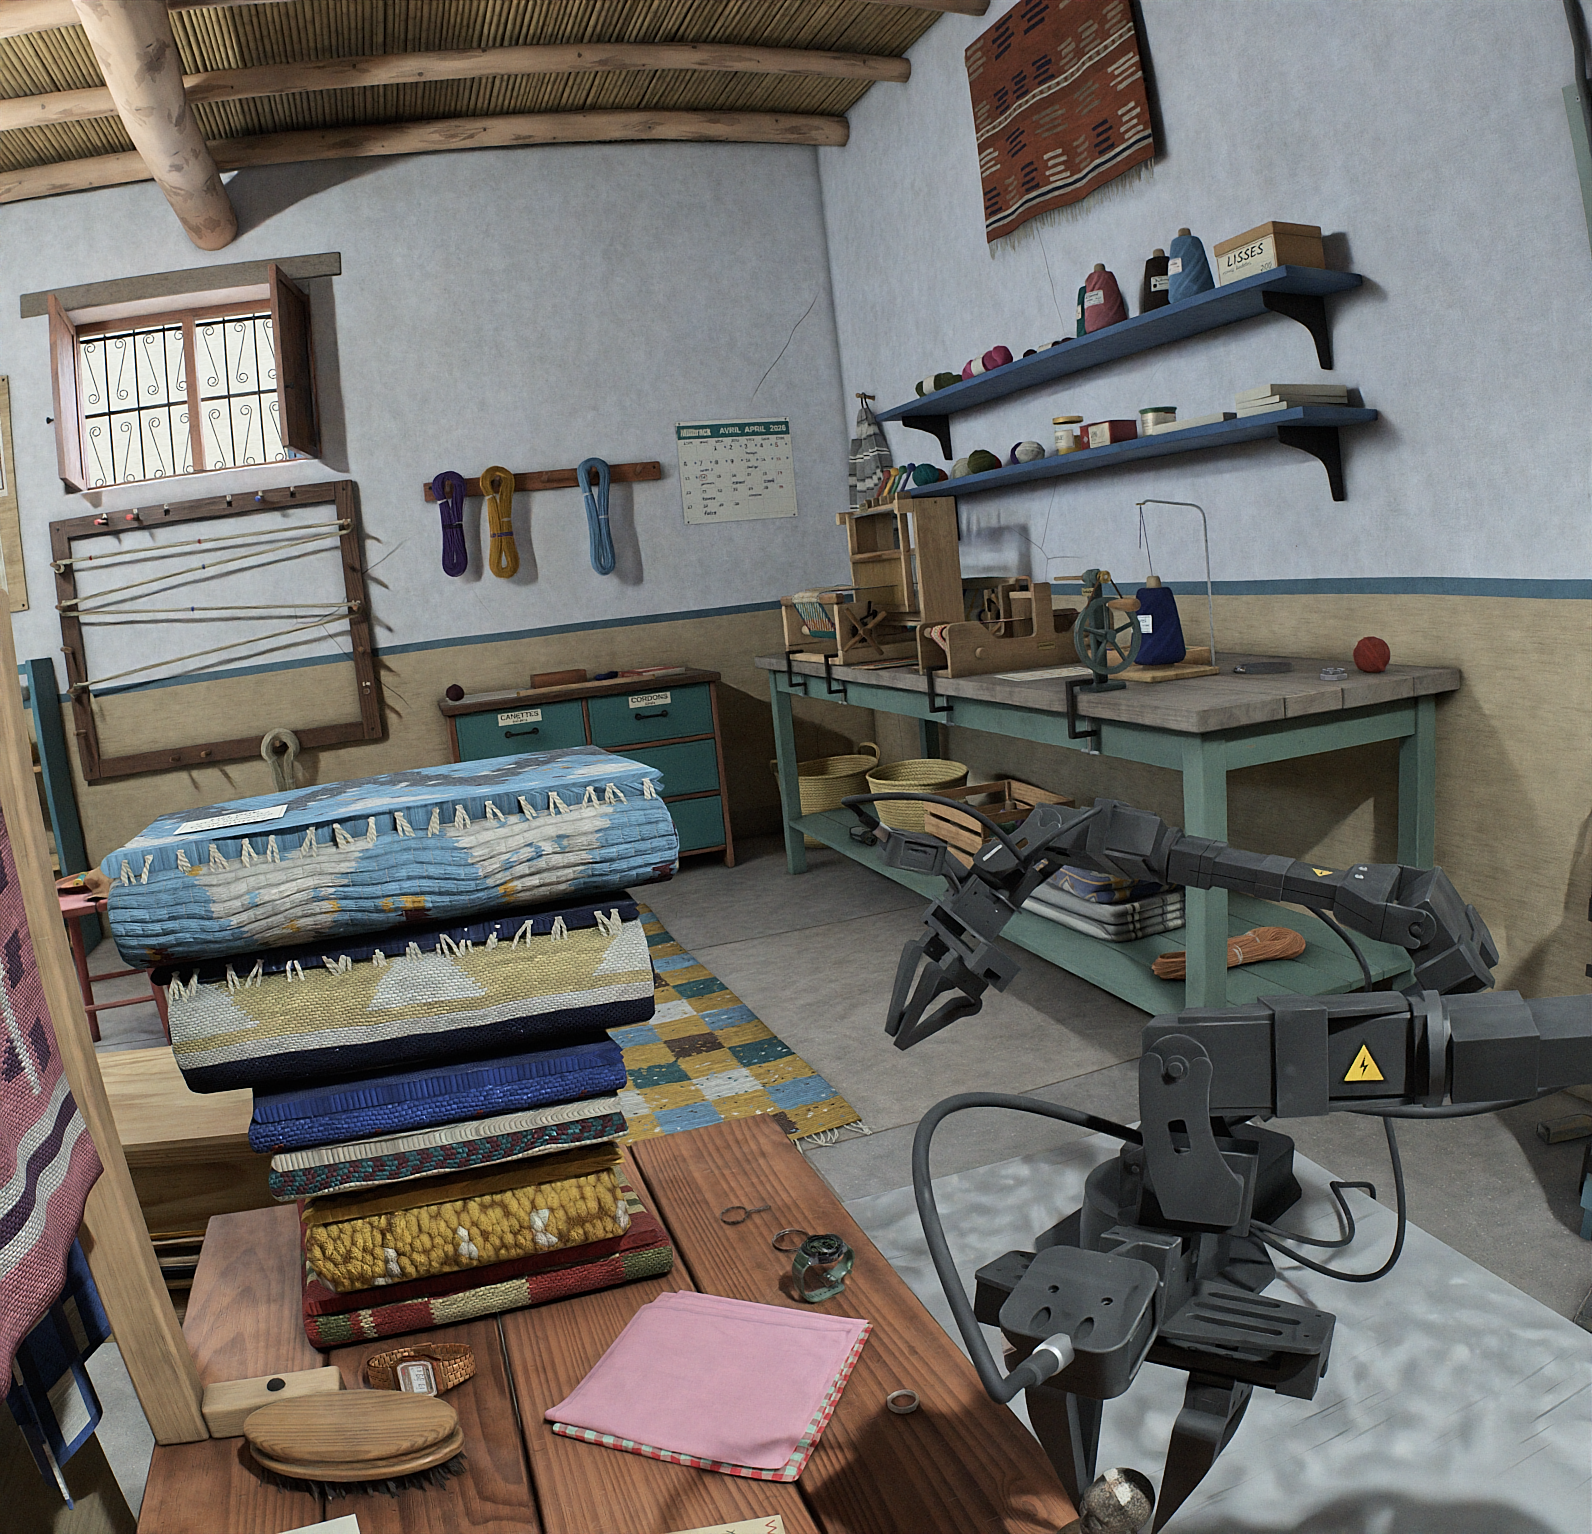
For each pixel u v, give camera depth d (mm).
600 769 827
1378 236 1909
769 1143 1044
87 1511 788
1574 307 1536
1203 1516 619
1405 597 2047
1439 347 1837
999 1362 818
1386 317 1943
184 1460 623
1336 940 2210
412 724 4228
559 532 4303
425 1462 600
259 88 2938
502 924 753
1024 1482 577
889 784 3452
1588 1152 1323
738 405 4447
